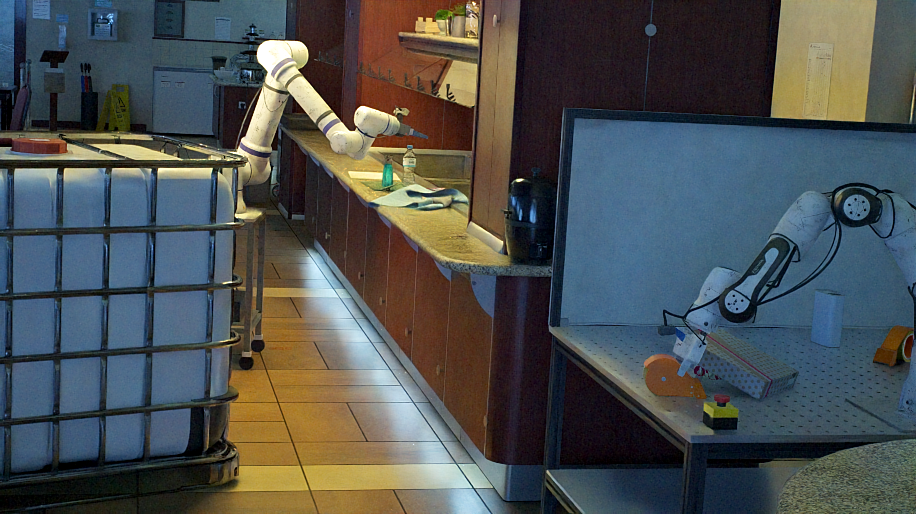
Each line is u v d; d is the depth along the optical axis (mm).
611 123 4851
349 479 5460
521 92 5117
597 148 4857
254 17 19998
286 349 7505
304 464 5609
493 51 5453
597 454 5261
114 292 4934
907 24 7534
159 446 5170
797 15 8361
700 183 4948
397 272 7047
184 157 16745
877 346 4882
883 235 3932
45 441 4929
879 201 3906
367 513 5098
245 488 5288
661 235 4955
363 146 6847
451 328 5852
